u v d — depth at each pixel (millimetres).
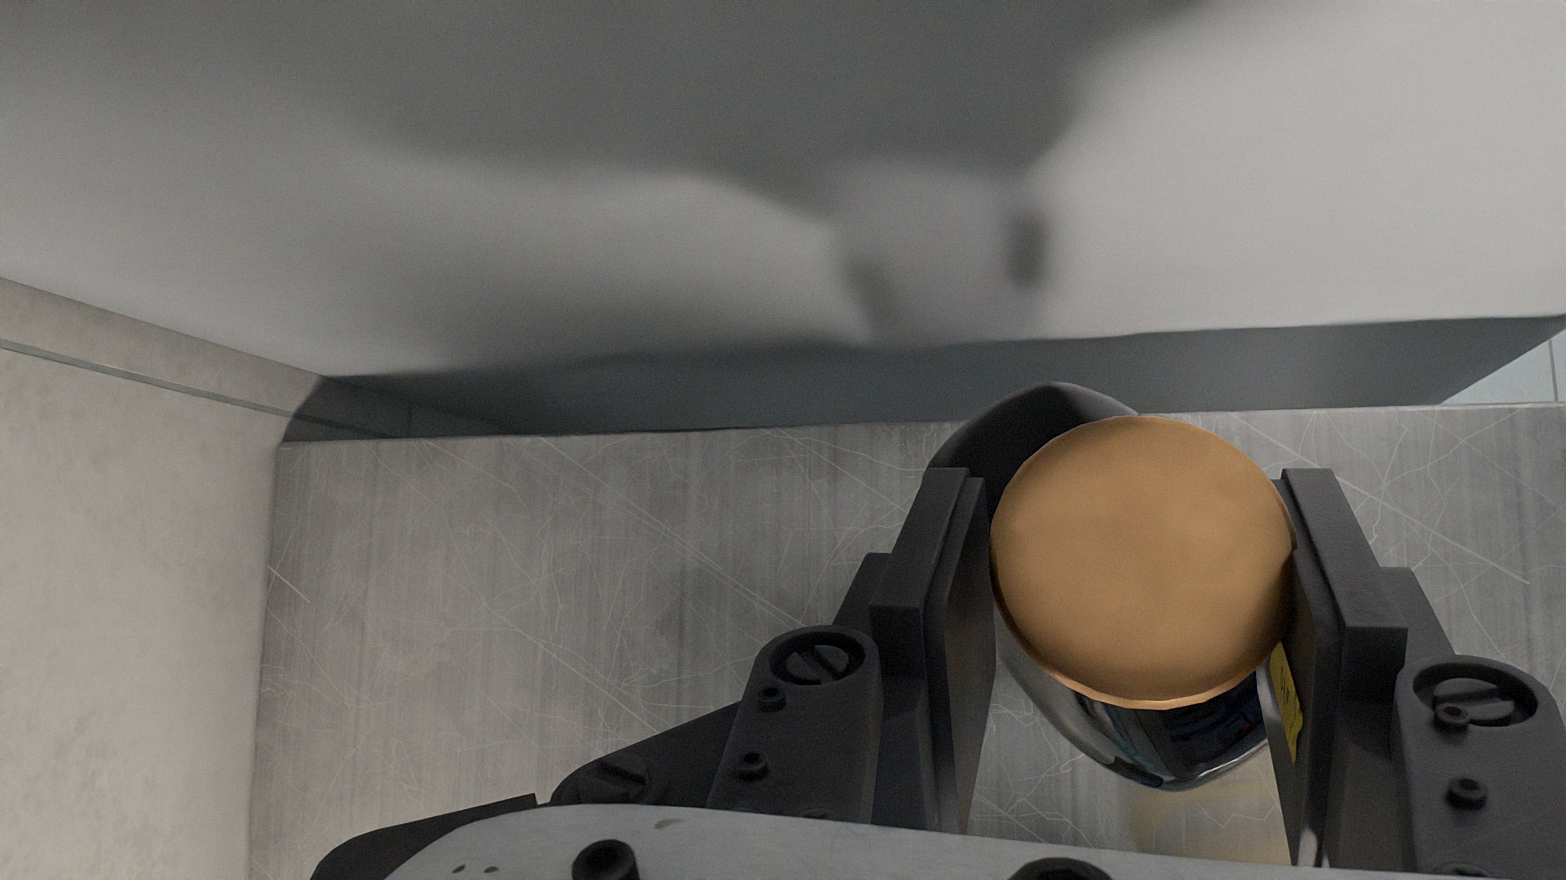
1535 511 264
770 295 286
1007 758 291
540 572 341
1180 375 382
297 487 374
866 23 150
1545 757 71
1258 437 287
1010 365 369
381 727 348
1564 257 241
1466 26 144
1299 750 98
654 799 87
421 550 355
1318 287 272
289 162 201
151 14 145
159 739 324
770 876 60
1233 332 320
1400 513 274
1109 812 282
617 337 336
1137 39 153
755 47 157
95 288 285
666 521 332
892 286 276
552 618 337
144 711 319
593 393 432
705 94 172
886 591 102
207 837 341
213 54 158
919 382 401
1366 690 88
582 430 533
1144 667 104
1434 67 156
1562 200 206
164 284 282
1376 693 88
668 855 63
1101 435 109
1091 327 316
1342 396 416
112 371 313
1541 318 294
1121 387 405
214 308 307
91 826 297
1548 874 61
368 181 210
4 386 276
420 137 189
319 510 369
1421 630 98
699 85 169
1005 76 165
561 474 345
